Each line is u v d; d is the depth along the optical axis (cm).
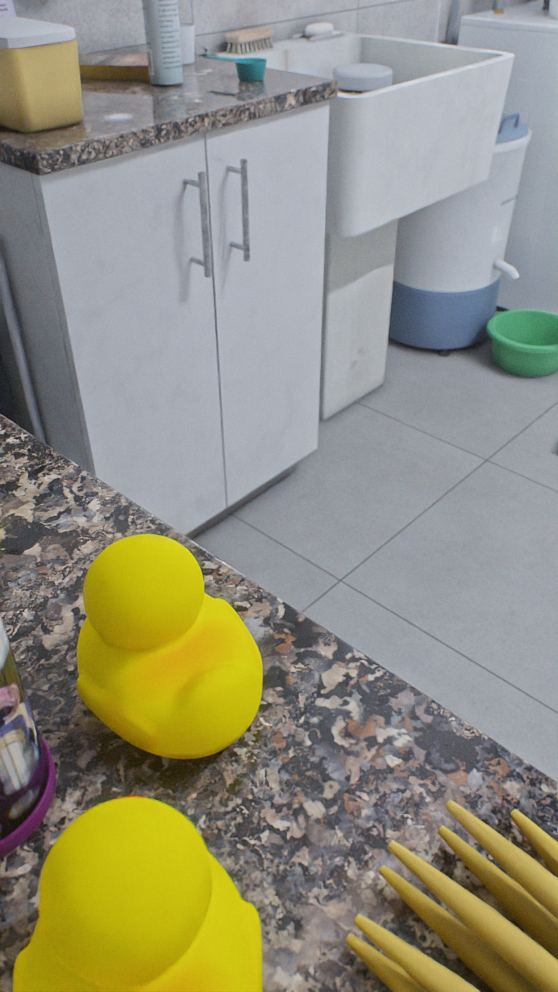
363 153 152.8
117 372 131.2
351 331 207.6
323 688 39.6
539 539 177.7
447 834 32.7
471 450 205.4
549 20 224.2
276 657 41.2
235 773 35.9
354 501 189.0
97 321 123.6
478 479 195.5
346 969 29.5
